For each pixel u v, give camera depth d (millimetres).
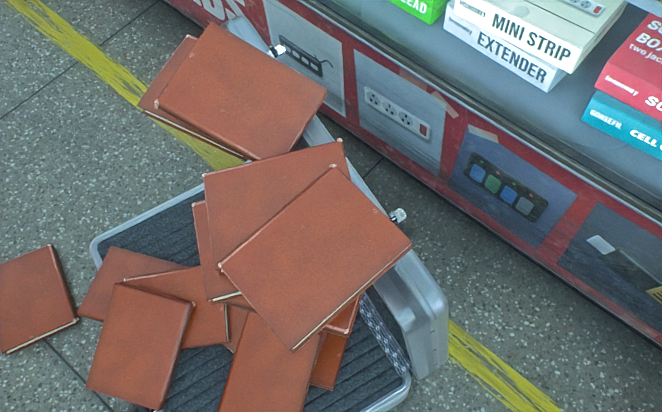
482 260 1056
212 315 896
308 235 603
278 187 647
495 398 957
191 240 1017
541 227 897
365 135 1071
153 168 1173
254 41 773
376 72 905
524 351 986
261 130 684
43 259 1082
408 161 1030
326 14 892
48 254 1086
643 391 954
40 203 1152
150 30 1325
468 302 1025
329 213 609
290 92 694
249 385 869
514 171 844
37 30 1338
